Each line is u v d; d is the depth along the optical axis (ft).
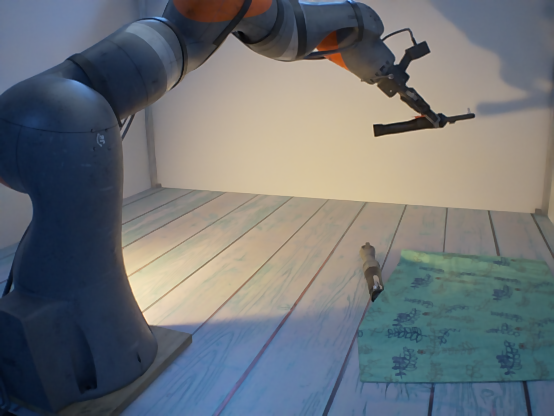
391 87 3.648
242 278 3.502
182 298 3.197
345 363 2.415
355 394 2.163
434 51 4.799
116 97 2.371
